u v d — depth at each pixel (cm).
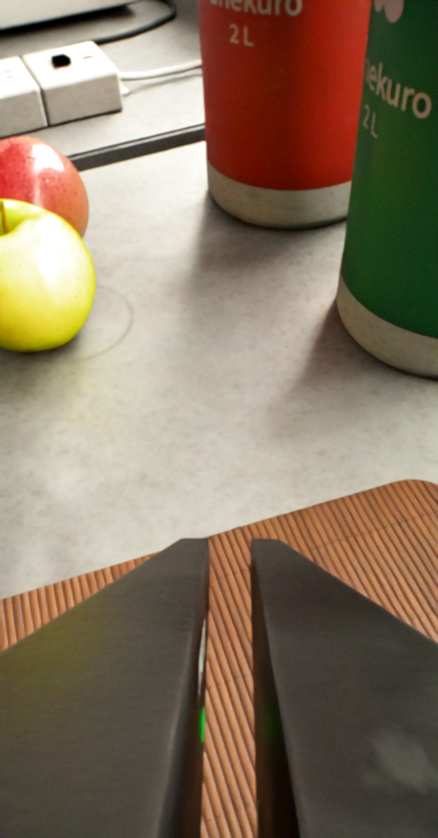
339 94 38.3
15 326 34.0
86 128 57.0
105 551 28.8
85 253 35.0
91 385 35.9
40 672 5.8
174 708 5.1
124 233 45.7
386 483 30.4
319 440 32.4
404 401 33.8
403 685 5.5
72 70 56.8
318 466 31.3
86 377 36.3
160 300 40.5
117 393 35.3
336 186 42.5
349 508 29.2
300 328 38.0
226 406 34.3
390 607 26.0
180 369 36.3
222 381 35.5
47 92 55.3
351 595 8.3
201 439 32.8
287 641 6.6
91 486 31.3
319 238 44.0
